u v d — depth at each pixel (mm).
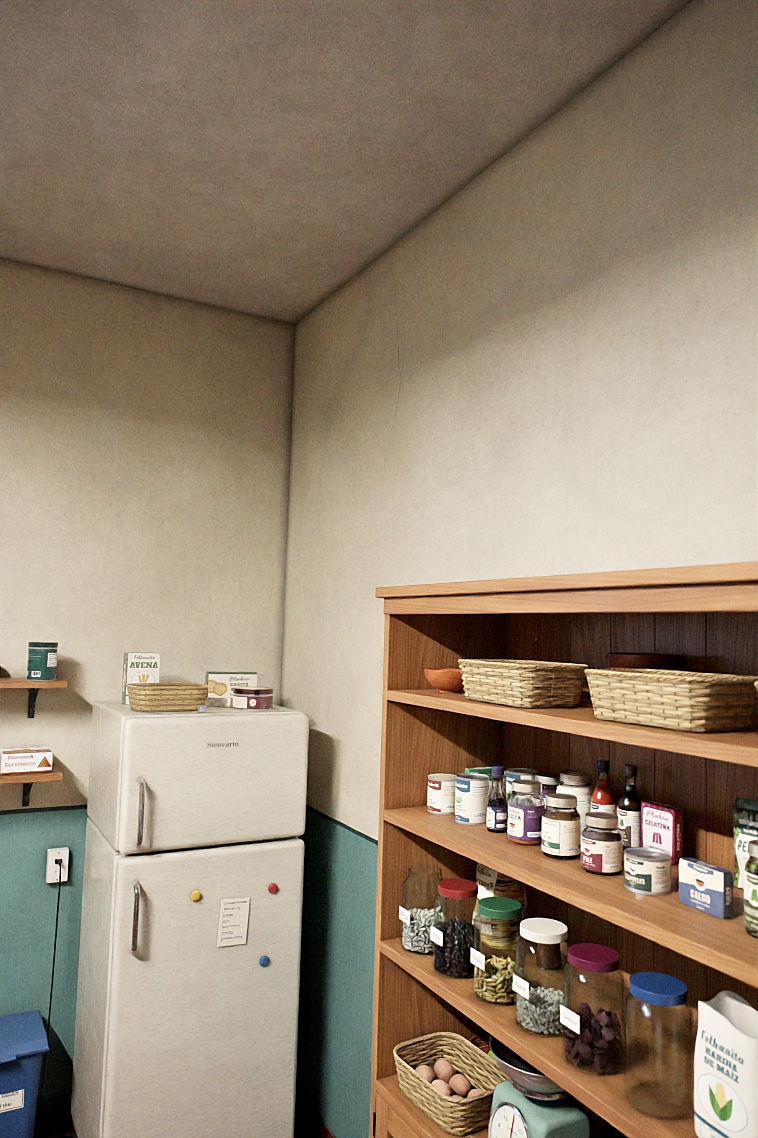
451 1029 1950
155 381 3258
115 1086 2392
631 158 1827
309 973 3037
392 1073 1867
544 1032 1442
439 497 2446
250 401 3453
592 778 1781
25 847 2940
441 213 2539
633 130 1826
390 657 1920
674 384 1678
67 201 2584
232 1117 2557
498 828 1697
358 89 2008
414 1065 1854
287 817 2698
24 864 2935
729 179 1588
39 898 2954
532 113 2081
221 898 2575
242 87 2014
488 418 2249
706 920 1205
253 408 3458
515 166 2211
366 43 1850
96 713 2906
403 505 2635
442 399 2466
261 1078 2609
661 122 1754
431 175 2377
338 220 2654
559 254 2026
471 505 2295
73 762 3034
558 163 2051
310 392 3375
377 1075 1848
